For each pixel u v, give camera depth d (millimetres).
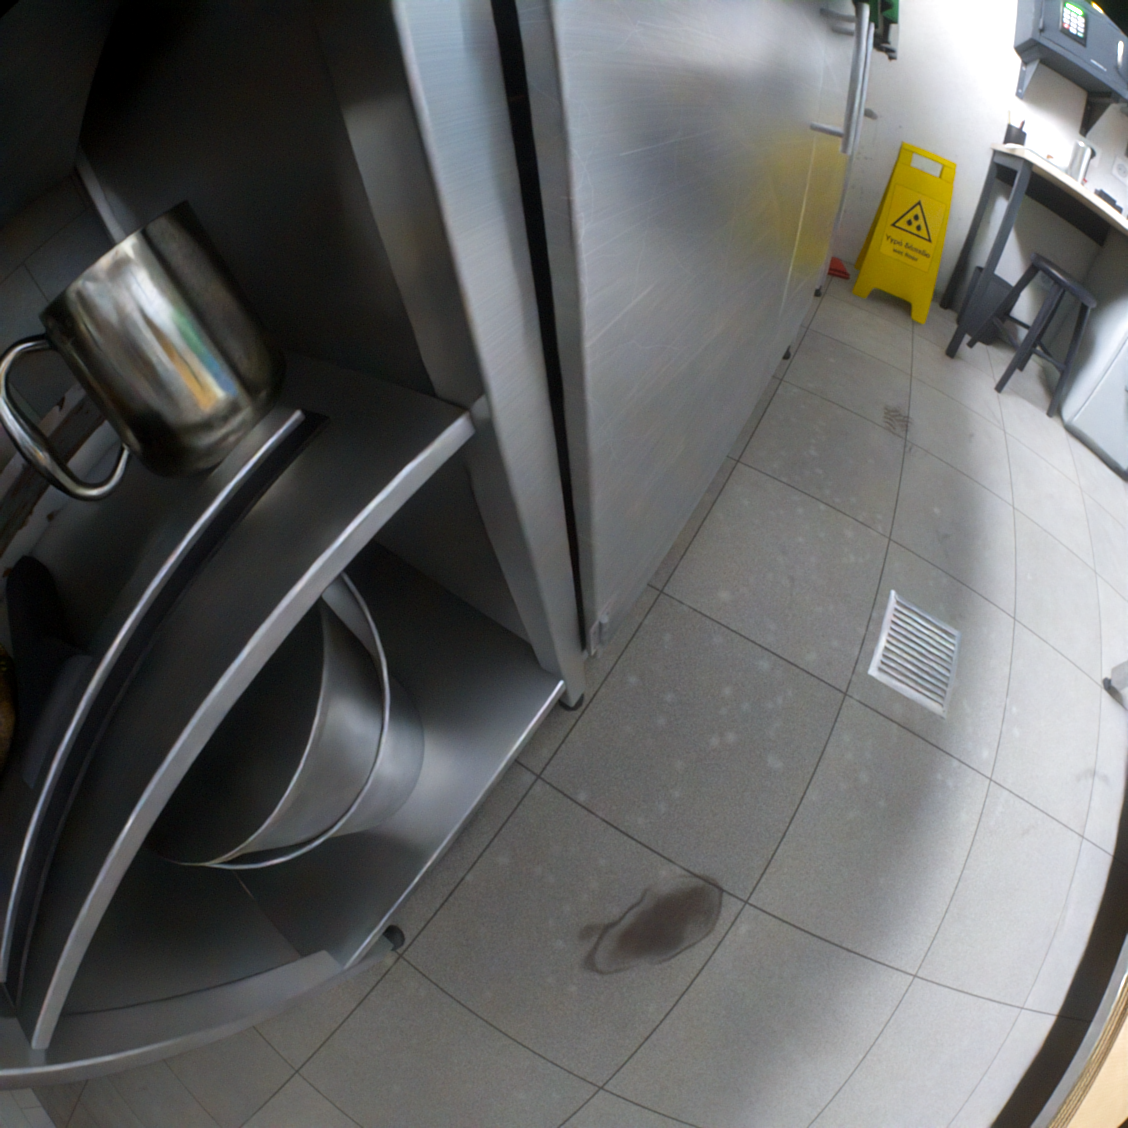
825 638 609
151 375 114
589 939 448
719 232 196
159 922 210
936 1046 250
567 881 489
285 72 68
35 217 154
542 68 68
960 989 293
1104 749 393
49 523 177
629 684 612
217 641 120
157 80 69
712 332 268
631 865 492
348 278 154
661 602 669
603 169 102
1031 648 532
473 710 445
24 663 91
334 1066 343
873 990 341
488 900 483
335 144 94
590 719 594
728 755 548
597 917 462
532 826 529
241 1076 303
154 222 83
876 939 381
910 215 843
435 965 438
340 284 160
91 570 147
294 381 190
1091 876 287
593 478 216
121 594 110
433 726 440
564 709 603
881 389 885
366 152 79
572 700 533
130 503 166
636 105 92
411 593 521
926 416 832
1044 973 236
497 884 493
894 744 514
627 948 437
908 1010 305
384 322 168
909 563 652
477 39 57
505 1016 398
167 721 107
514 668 464
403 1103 316
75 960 63
